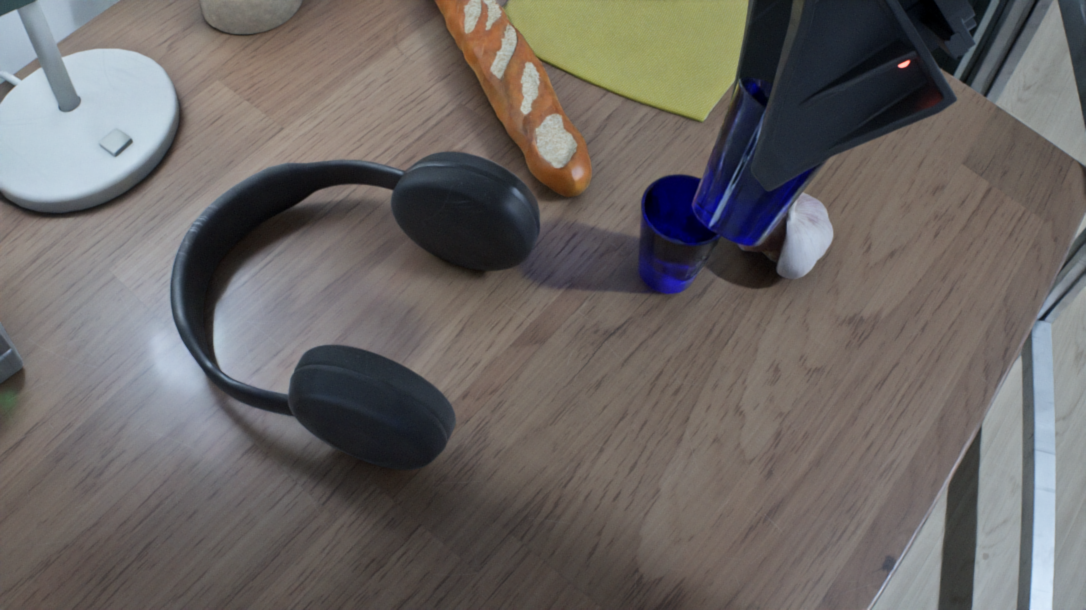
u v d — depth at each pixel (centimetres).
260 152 57.6
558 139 55.9
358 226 54.8
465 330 51.3
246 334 50.9
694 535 45.6
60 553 44.0
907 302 53.1
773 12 36.0
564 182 54.6
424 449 42.6
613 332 51.5
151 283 52.4
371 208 55.5
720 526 45.8
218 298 52.0
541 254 54.1
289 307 51.8
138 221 54.7
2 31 60.3
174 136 58.3
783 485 47.0
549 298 52.5
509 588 44.0
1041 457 113.3
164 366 49.7
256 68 61.5
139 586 43.4
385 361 42.0
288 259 53.5
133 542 44.5
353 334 51.0
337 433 43.5
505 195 47.6
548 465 47.4
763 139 33.4
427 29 63.7
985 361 51.1
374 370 41.7
